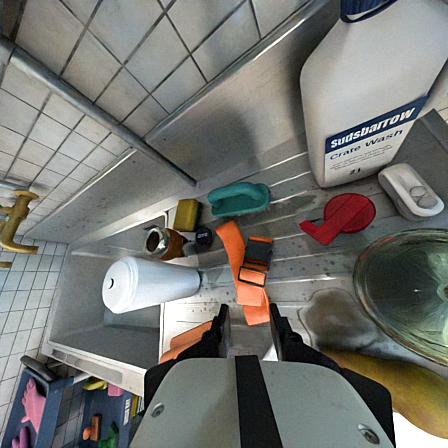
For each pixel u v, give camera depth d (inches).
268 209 14.30
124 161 16.60
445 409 6.18
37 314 34.68
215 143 15.33
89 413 36.28
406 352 8.59
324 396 2.75
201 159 17.13
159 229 15.62
